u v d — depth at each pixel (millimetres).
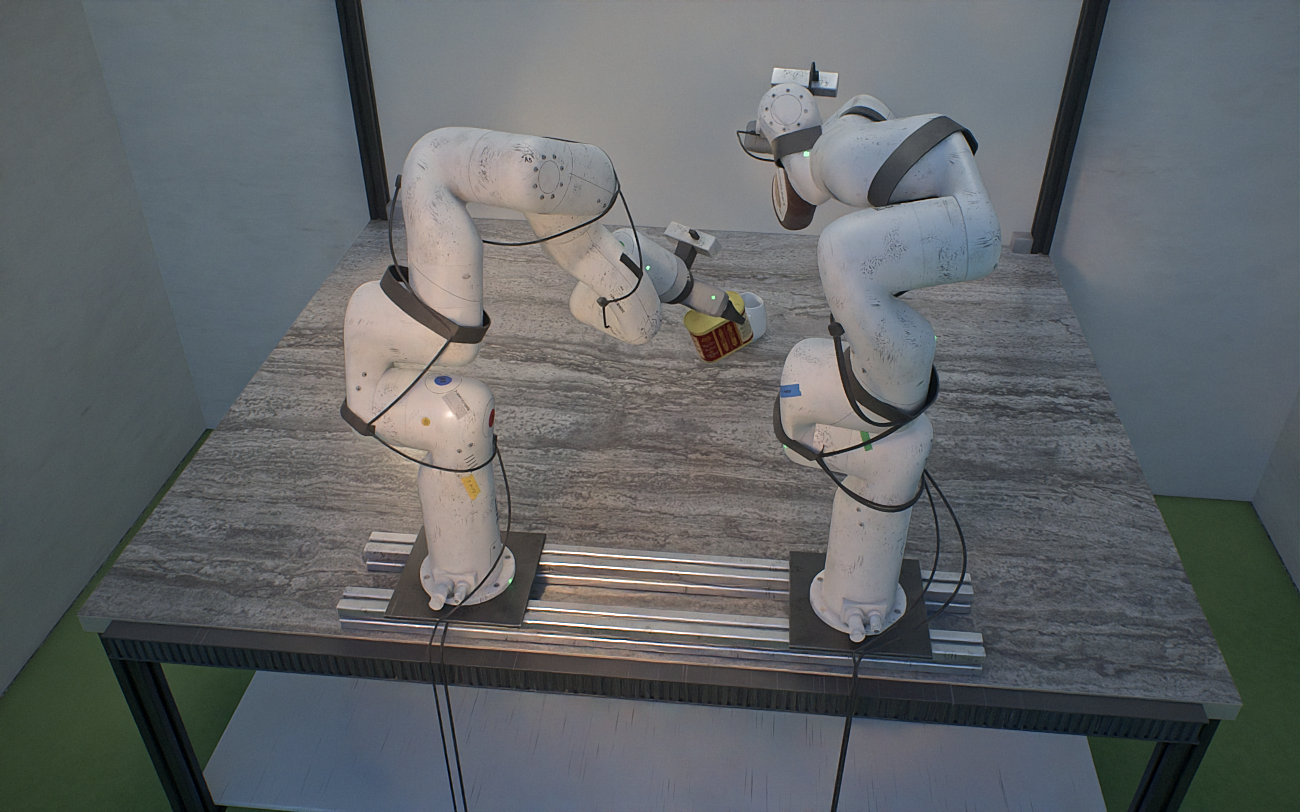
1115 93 2252
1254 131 2270
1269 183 2331
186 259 2702
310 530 1594
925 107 2245
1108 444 1799
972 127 2260
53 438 2354
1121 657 1414
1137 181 2356
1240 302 2499
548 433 1801
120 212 2544
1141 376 2637
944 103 2236
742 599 1491
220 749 1848
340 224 2604
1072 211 2410
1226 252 2431
